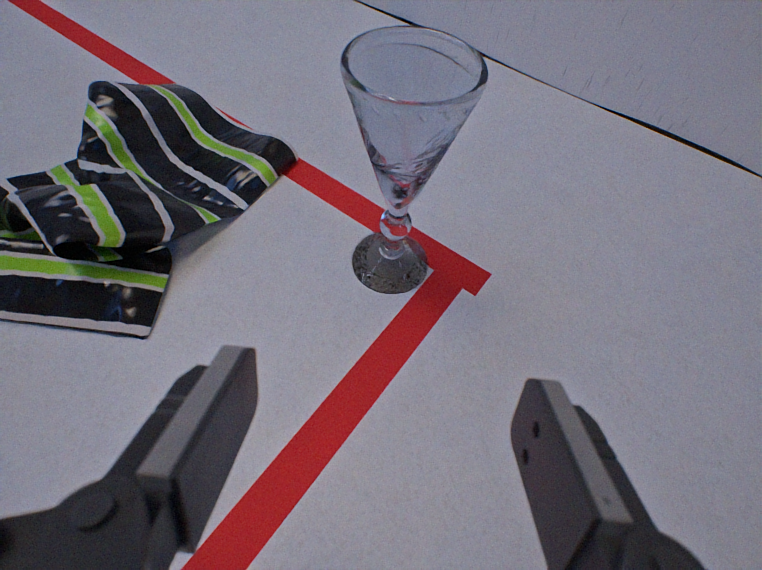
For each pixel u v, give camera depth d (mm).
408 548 227
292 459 248
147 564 53
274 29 530
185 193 358
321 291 315
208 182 363
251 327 295
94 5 533
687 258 360
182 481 65
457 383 282
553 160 422
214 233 339
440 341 299
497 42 511
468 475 250
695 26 390
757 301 339
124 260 301
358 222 357
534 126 453
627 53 433
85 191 274
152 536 60
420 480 247
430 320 307
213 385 81
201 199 356
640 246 364
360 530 230
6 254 270
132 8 535
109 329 281
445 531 233
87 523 53
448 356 293
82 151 329
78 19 511
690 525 243
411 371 284
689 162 436
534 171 411
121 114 348
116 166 321
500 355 296
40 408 254
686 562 58
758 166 429
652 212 389
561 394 91
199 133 401
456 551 228
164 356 278
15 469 235
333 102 452
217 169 366
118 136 345
